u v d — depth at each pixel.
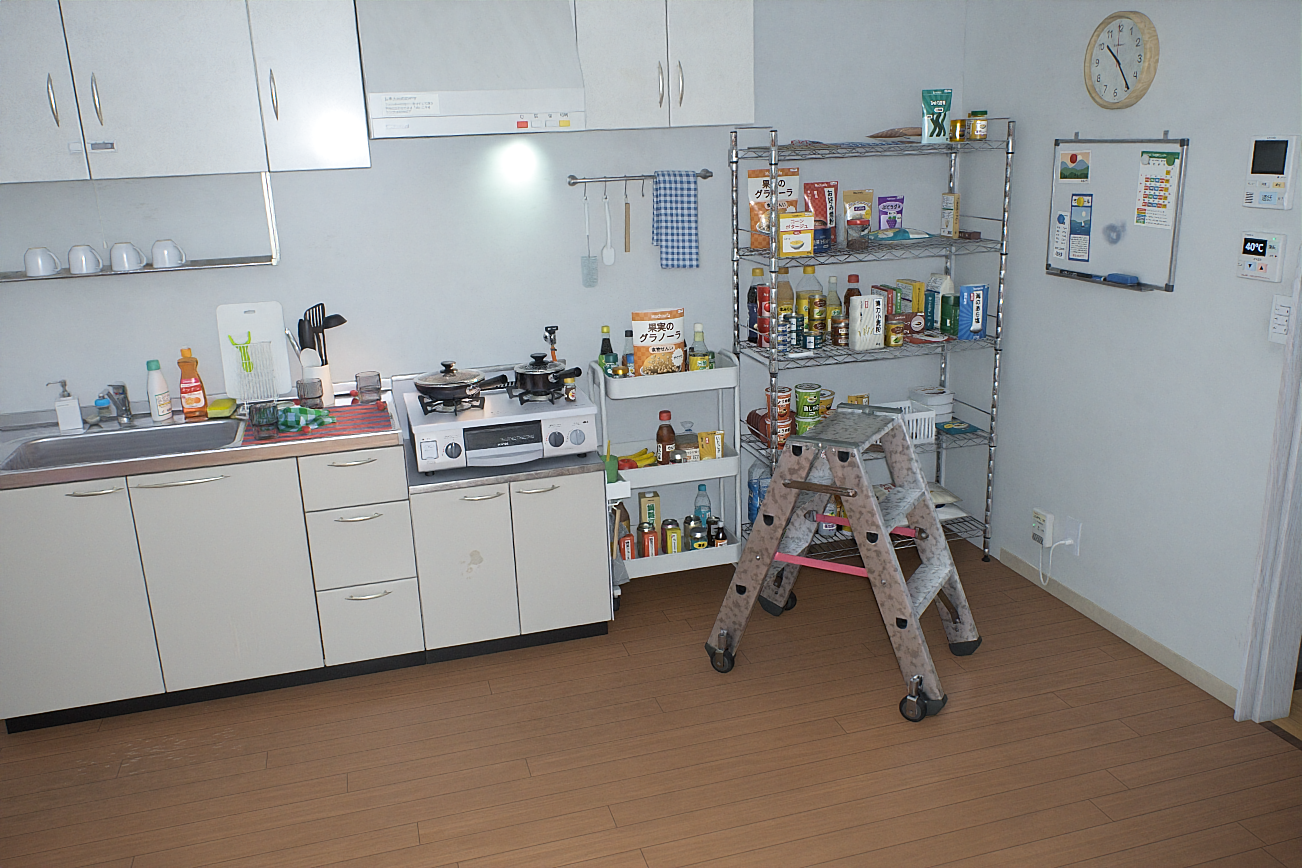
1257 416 2.731
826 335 3.942
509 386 3.465
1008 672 3.148
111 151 2.789
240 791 2.707
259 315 3.338
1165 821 2.462
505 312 3.576
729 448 3.686
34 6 2.658
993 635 3.377
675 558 3.615
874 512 2.846
